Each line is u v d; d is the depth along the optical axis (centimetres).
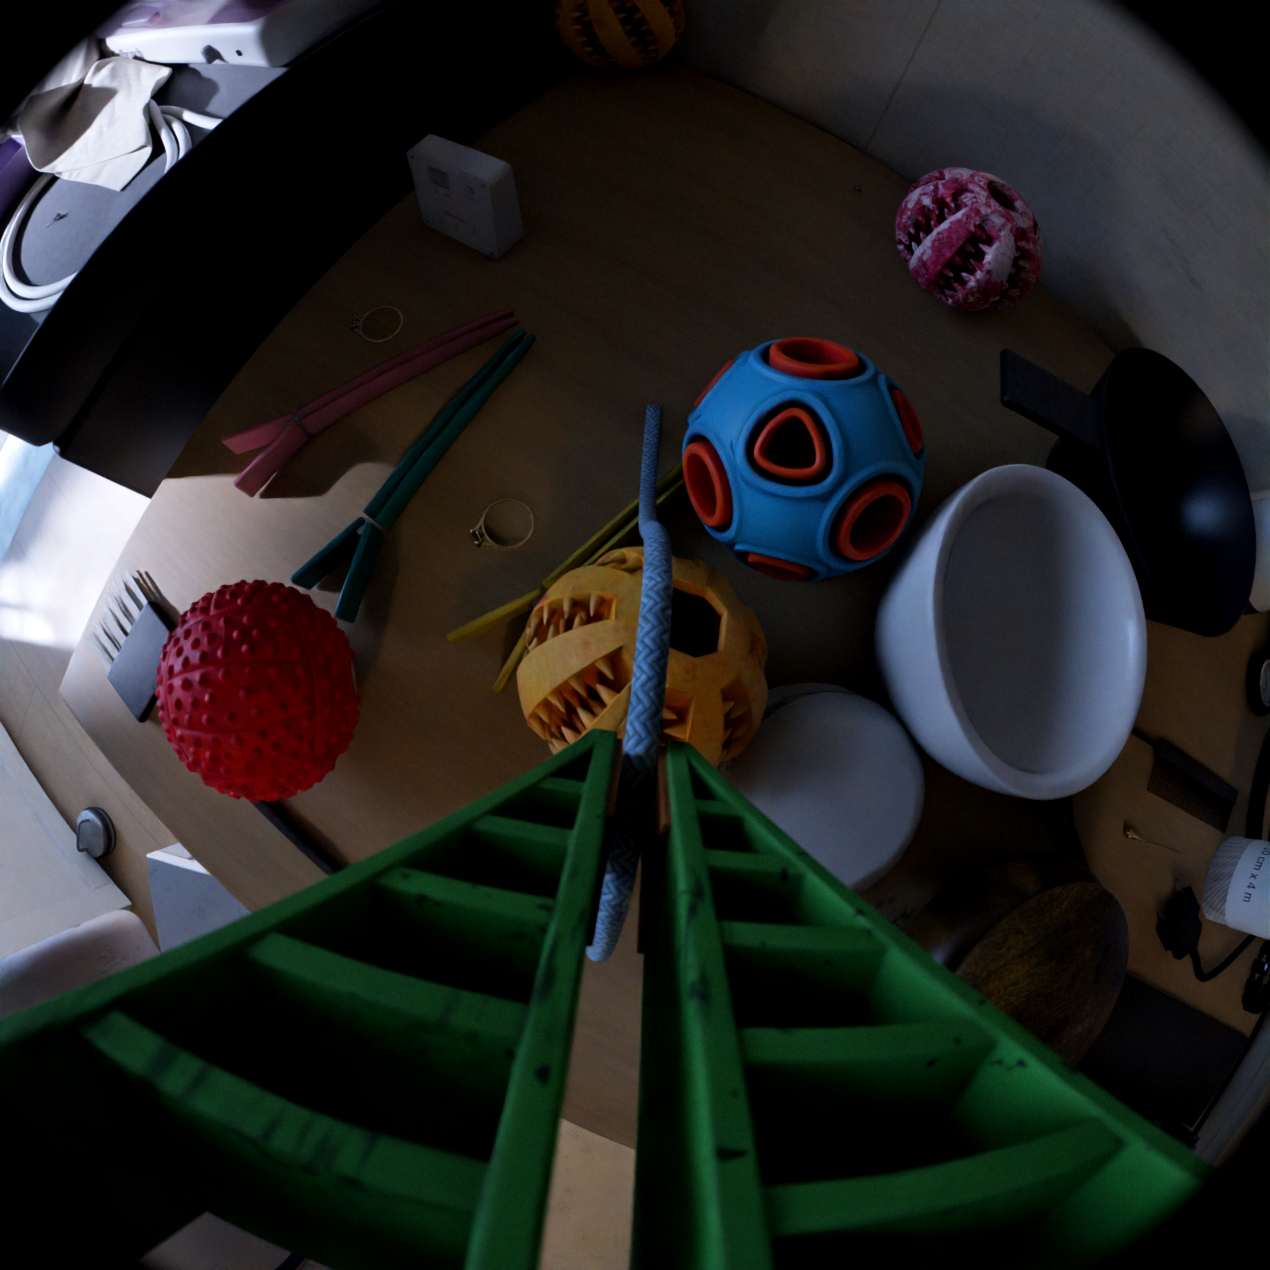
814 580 17.5
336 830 19.7
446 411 20.1
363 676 20.2
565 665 14.2
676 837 6.3
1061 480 15.6
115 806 88.7
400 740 20.1
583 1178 33.2
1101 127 13.6
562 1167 33.3
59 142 15.4
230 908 33.9
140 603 19.6
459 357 21.5
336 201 21.2
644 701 9.1
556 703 14.6
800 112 24.4
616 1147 33.7
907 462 14.8
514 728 20.4
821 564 16.3
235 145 14.0
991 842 20.8
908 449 14.6
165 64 16.9
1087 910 15.5
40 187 15.3
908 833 16.3
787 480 15.1
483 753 20.2
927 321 22.8
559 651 14.4
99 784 88.8
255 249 19.2
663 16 18.6
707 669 13.9
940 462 22.1
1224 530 18.1
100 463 18.4
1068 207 19.1
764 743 16.8
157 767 19.4
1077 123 14.4
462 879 5.8
